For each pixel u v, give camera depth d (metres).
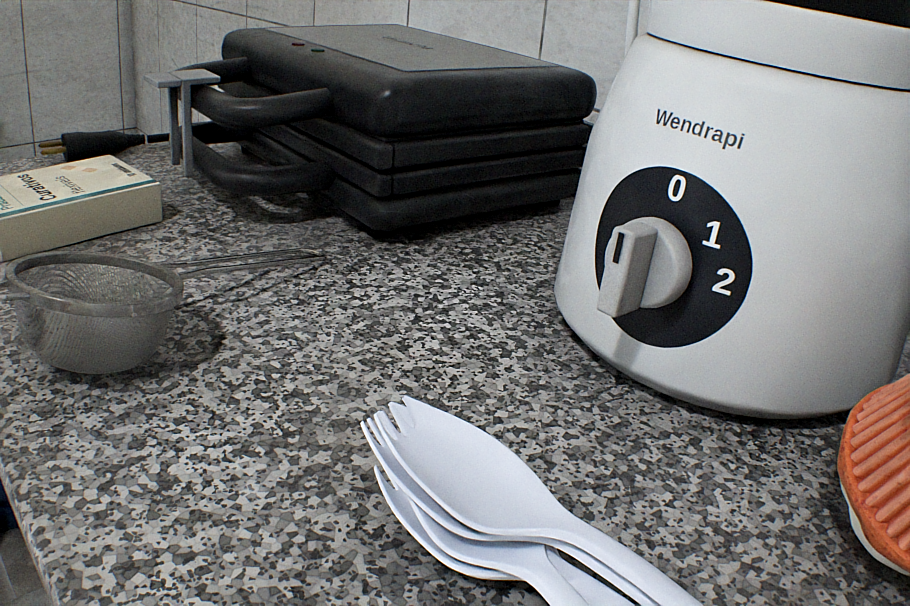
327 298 0.368
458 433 0.227
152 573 0.204
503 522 0.201
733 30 0.258
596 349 0.319
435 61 0.449
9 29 1.333
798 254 0.260
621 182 0.296
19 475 0.233
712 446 0.284
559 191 0.492
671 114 0.275
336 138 0.428
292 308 0.356
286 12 0.993
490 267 0.418
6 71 1.362
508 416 0.293
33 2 1.342
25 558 1.227
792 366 0.276
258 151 0.523
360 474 0.254
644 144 0.286
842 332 0.272
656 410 0.304
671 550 0.232
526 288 0.397
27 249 0.380
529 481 0.218
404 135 0.405
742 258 0.266
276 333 0.334
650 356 0.297
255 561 0.214
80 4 1.405
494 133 0.440
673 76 0.276
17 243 0.375
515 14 0.682
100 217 0.407
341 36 0.523
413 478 0.203
